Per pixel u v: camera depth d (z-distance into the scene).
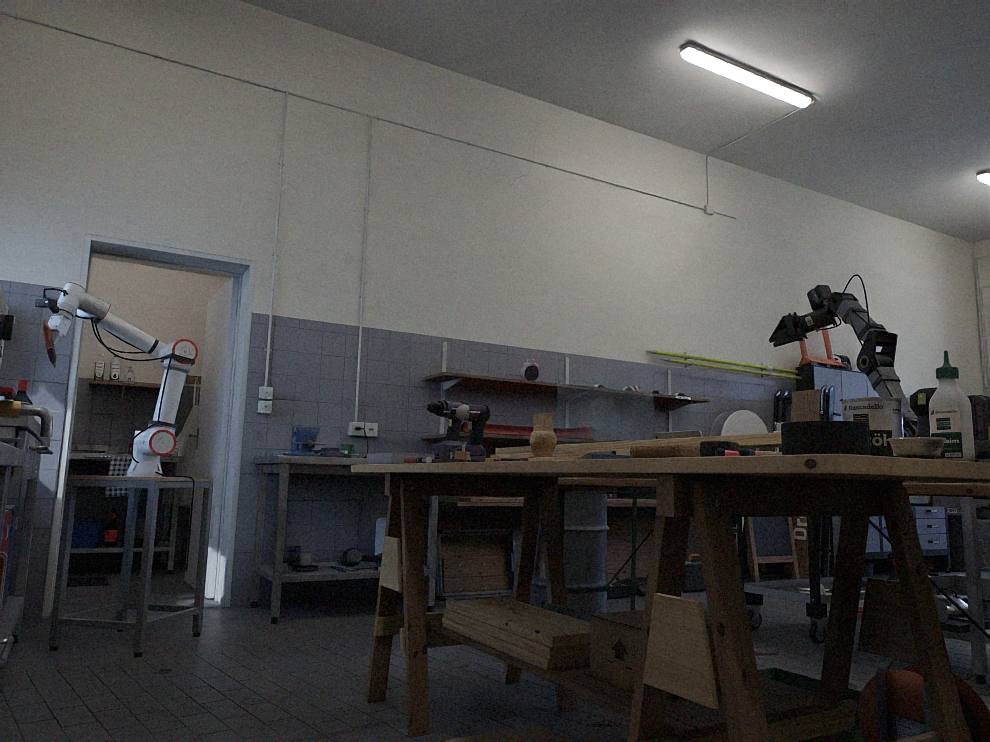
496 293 5.340
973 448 1.198
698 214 6.505
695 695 1.196
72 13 4.140
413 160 5.127
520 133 5.623
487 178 5.421
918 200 7.576
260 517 4.239
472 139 5.395
